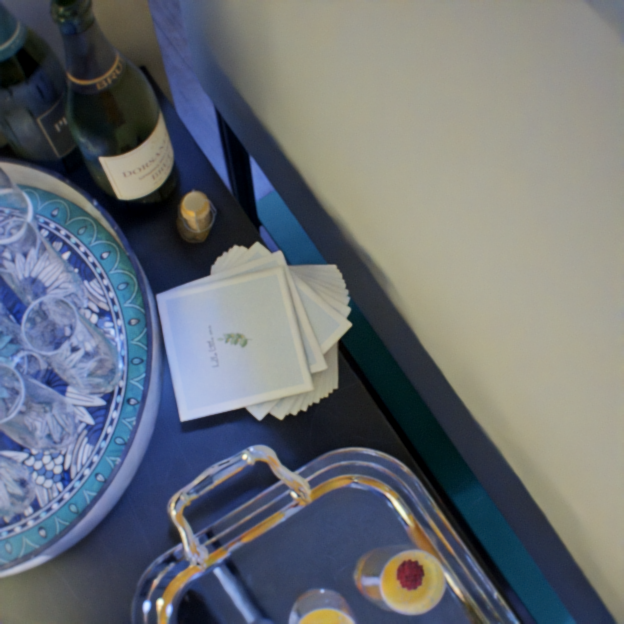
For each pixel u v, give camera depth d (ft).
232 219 2.596
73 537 2.153
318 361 2.348
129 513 2.274
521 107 1.320
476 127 1.512
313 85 2.225
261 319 2.385
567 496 2.175
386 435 2.362
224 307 2.398
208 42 3.018
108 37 2.566
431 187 1.887
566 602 2.779
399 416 4.661
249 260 2.462
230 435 2.359
